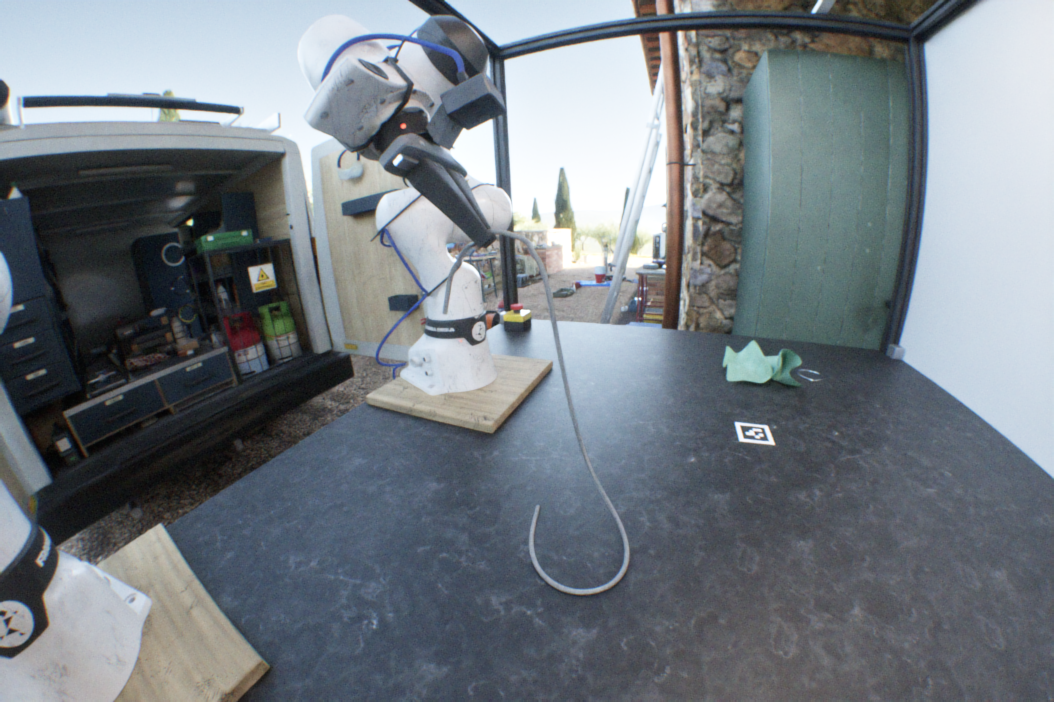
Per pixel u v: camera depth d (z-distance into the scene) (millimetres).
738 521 326
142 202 1696
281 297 2077
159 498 1381
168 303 2461
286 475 433
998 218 329
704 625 224
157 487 1461
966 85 317
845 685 142
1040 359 254
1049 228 216
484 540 338
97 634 119
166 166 1239
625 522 350
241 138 1305
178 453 1145
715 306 1421
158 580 218
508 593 276
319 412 2454
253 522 340
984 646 107
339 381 2069
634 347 887
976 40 242
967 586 160
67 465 775
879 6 627
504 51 857
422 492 412
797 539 285
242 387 1565
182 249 2111
